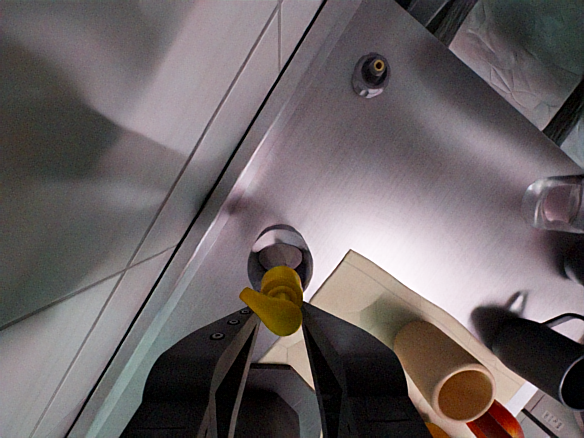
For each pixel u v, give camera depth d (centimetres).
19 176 5.1
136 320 19.8
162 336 26.4
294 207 25.3
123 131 7.1
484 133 25.7
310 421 28.8
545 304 30.1
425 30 23.4
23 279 6.8
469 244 27.8
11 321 7.3
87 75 5.2
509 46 37.0
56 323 9.7
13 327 7.5
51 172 5.7
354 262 26.8
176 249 20.0
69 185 6.4
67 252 7.8
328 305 27.4
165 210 13.3
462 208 26.9
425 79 24.2
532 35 37.1
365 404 5.4
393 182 25.7
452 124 25.2
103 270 10.7
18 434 12.4
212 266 25.6
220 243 25.2
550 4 36.3
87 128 5.9
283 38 14.6
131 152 7.9
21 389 10.1
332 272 26.8
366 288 27.5
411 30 23.3
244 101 14.7
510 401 32.3
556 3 36.3
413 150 25.3
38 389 11.5
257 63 13.2
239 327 8.4
